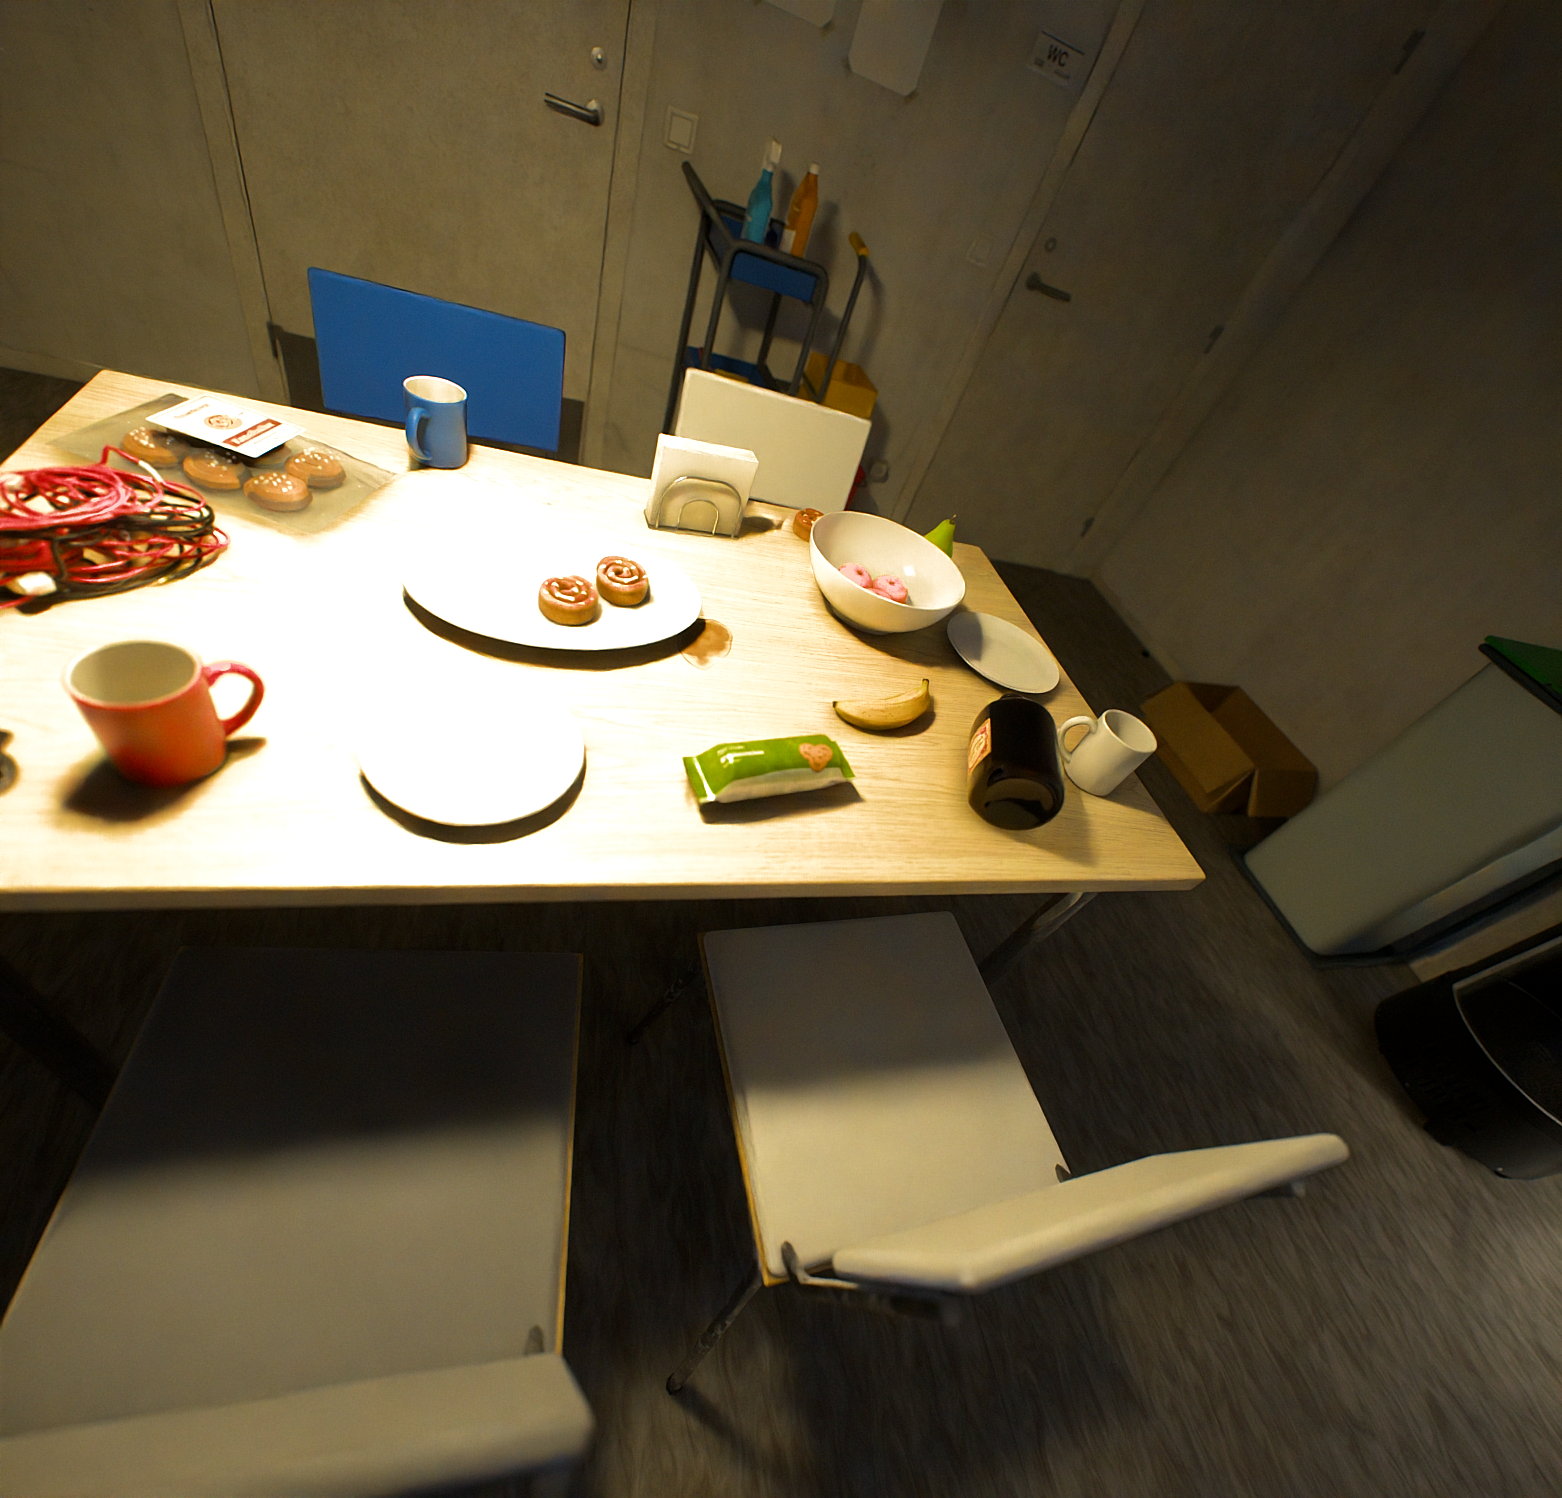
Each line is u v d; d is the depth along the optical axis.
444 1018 0.773
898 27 1.835
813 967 0.962
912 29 1.843
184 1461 0.320
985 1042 0.968
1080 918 1.844
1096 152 2.125
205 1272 0.585
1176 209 2.287
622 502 1.090
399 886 0.571
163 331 2.004
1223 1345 1.238
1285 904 2.099
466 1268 0.638
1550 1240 1.616
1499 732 1.654
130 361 2.040
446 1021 0.772
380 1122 0.692
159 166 1.756
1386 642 2.259
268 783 0.594
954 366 2.538
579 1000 0.849
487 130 1.819
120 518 0.651
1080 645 2.931
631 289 2.158
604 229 2.023
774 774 0.721
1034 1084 1.470
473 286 2.062
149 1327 0.555
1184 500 2.984
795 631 0.999
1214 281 2.486
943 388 2.591
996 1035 0.981
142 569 0.683
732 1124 0.823
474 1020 0.782
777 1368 1.023
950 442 2.748
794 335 2.351
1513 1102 1.562
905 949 1.031
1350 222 2.424
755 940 0.962
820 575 0.982
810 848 0.734
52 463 0.766
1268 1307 1.308
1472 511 2.070
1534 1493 1.234
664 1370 0.983
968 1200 0.818
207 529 0.772
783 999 0.916
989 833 0.838
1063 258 2.329
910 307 2.358
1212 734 2.315
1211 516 2.862
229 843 0.550
